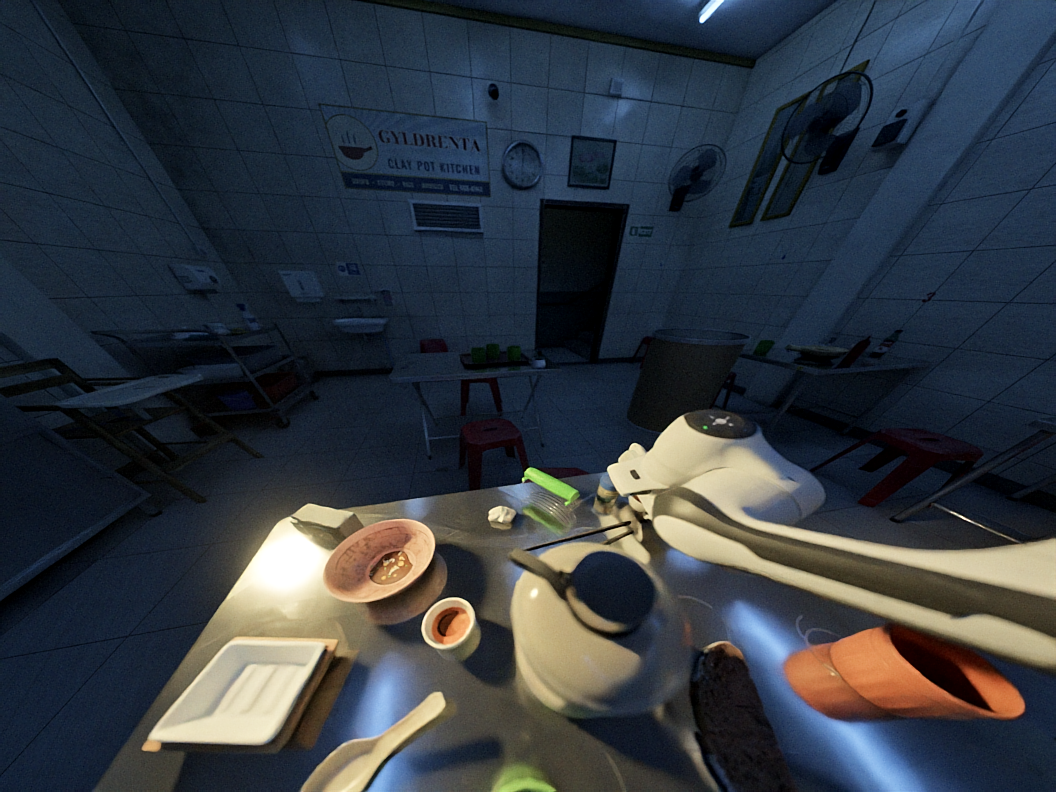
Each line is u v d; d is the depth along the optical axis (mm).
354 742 267
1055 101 1263
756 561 225
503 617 379
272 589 413
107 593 1023
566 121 2374
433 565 449
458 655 340
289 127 2114
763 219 2451
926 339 1713
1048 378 1373
